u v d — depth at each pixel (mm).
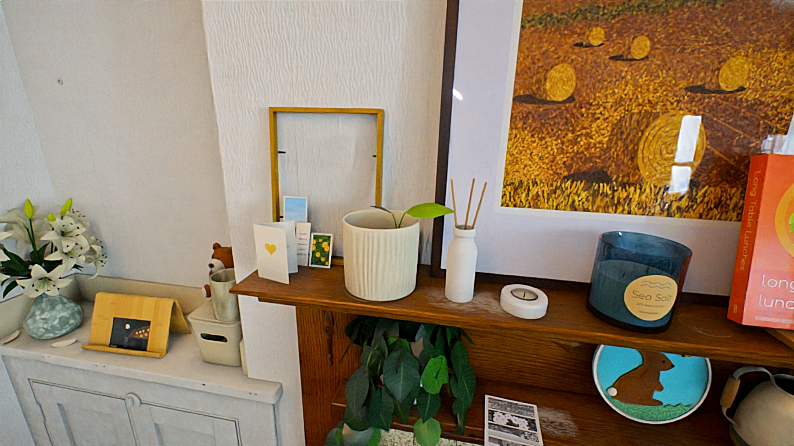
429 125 637
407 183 676
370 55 621
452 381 624
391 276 553
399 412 577
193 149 1012
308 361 757
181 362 956
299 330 737
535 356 718
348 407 613
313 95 662
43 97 1060
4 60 1013
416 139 649
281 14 630
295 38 638
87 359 960
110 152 1071
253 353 882
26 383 1072
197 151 1012
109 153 1073
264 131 702
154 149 1038
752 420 589
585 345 686
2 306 1039
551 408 681
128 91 998
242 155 727
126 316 1009
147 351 988
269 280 633
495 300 579
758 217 480
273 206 703
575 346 684
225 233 1076
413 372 579
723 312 556
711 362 651
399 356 579
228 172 745
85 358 964
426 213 565
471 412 668
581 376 711
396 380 566
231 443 969
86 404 1045
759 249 482
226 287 859
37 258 1046
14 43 1025
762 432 574
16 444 1112
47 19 982
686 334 496
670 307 481
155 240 1137
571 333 501
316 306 614
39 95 1061
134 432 1039
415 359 587
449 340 645
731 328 513
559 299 587
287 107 657
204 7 654
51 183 1152
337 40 625
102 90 1014
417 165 662
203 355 948
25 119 1072
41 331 1015
